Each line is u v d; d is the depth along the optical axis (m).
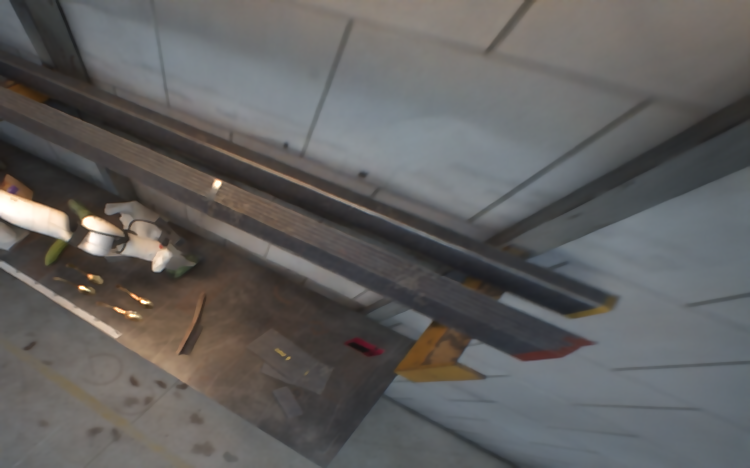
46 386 1.532
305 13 0.347
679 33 0.234
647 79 0.260
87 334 1.658
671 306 0.413
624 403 0.631
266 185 0.427
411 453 1.411
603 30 0.251
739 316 0.380
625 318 0.464
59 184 0.958
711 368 0.460
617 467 0.885
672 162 0.255
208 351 0.718
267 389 0.680
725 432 0.555
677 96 0.260
